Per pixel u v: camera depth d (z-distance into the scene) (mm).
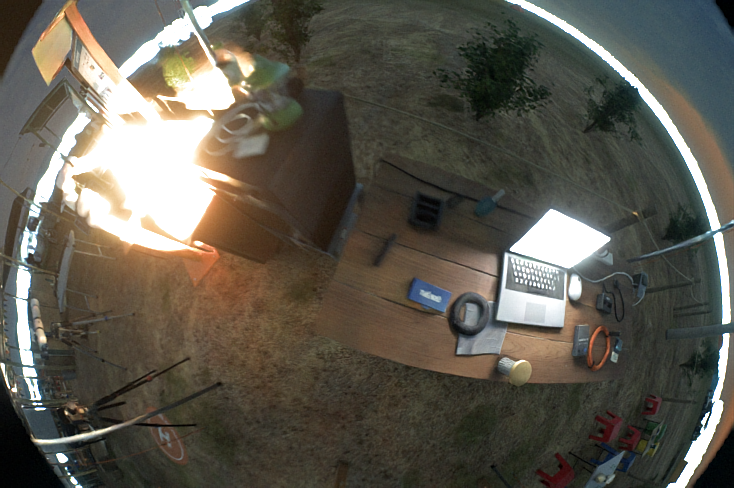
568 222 386
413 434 904
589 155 1934
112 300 1004
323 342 1145
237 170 360
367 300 524
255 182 348
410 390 1037
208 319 1129
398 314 512
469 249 579
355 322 502
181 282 1209
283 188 383
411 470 769
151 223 1392
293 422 907
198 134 790
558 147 1891
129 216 1416
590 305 497
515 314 490
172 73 1871
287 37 1788
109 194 1560
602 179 1780
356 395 1019
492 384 1025
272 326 1161
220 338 1088
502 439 826
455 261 565
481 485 601
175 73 2050
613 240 1436
